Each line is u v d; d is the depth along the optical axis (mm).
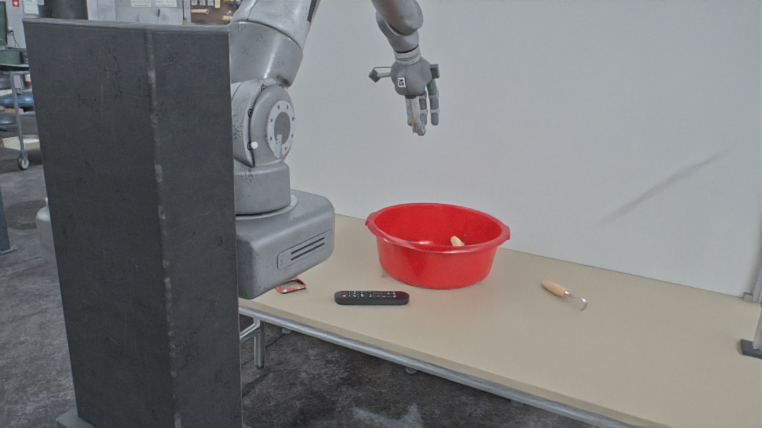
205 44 539
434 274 1472
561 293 1479
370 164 1962
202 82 545
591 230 1684
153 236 548
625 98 1552
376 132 1919
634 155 1579
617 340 1299
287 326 1386
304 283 1475
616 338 1307
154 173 524
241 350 2551
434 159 1850
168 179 532
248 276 653
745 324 1401
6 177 5001
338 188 2046
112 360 641
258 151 683
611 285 1586
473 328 1321
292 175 2123
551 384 1123
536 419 2188
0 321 2694
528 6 1603
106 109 537
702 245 1561
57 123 583
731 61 1423
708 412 1061
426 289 1507
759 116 1427
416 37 1260
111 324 624
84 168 578
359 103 1920
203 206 577
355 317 1345
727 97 1447
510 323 1352
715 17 1415
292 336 2685
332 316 1345
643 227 1617
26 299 2910
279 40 712
